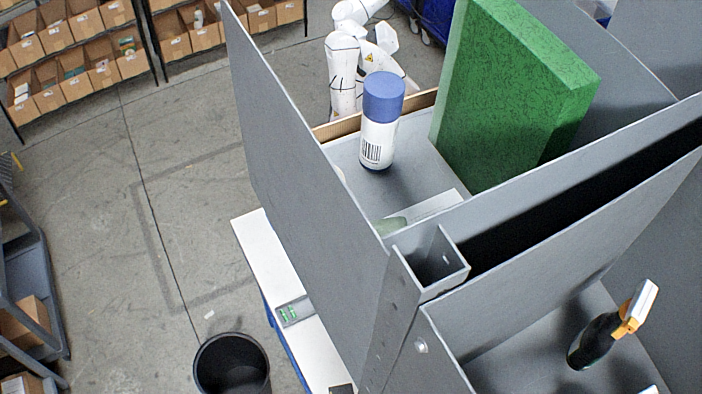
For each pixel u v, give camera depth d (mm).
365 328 576
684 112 575
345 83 1515
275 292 1737
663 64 963
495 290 461
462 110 851
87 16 2858
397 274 407
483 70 746
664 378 729
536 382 746
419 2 3702
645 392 512
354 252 498
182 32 3705
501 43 677
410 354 455
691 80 901
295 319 1682
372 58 1487
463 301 432
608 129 694
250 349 2304
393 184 948
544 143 683
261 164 793
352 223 467
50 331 2398
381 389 623
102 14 2913
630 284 763
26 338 2267
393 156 948
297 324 1676
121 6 2944
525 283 507
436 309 409
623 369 750
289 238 813
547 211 579
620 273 780
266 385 2162
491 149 817
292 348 1631
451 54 808
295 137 537
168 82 3664
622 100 642
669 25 892
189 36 3462
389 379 564
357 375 735
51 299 2456
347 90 1531
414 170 967
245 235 1855
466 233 501
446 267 418
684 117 593
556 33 712
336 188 471
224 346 2283
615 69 629
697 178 556
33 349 2359
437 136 969
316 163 501
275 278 1765
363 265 486
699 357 634
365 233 443
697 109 601
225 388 2466
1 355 2323
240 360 2463
